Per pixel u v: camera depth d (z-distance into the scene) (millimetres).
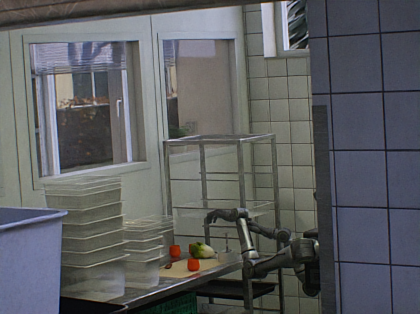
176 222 6248
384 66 2568
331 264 2718
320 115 2686
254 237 7011
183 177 6308
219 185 6645
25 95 5148
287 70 6734
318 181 2712
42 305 1519
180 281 5054
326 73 2664
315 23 2665
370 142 2614
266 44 6850
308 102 6674
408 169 2562
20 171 5121
